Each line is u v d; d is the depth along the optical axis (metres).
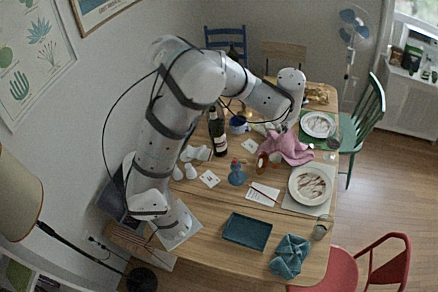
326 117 1.316
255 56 2.317
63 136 0.989
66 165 1.030
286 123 0.961
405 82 1.642
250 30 2.110
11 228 0.477
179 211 0.914
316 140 1.239
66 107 0.978
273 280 0.820
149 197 0.621
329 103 1.428
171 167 0.599
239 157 1.232
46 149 0.892
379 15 1.513
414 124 1.970
